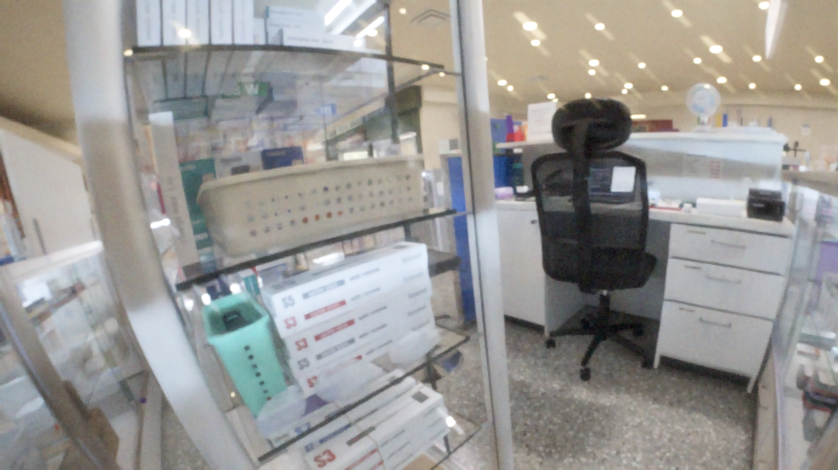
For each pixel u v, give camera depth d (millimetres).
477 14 389
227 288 727
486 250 510
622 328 1632
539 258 1669
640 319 1929
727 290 1117
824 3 2259
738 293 1091
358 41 311
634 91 8849
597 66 6556
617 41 4947
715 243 1072
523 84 8247
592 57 5938
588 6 3667
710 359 1237
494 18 4077
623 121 1016
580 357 1607
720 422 1052
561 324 1947
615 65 6405
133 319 174
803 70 4619
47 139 2287
